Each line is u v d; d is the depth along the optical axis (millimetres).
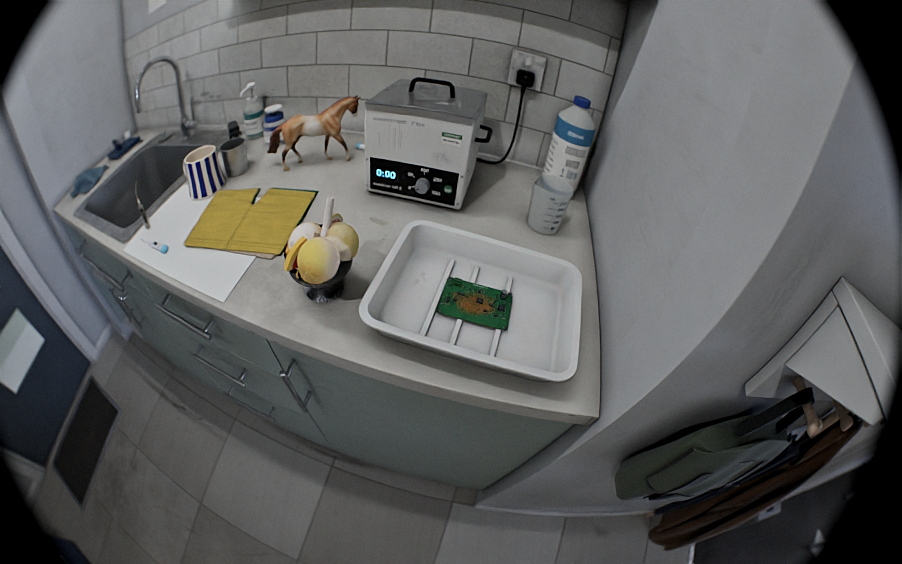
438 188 632
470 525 975
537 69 641
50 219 636
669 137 349
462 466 765
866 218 79
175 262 509
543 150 795
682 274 294
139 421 963
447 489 1076
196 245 536
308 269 398
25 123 328
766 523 669
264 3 611
